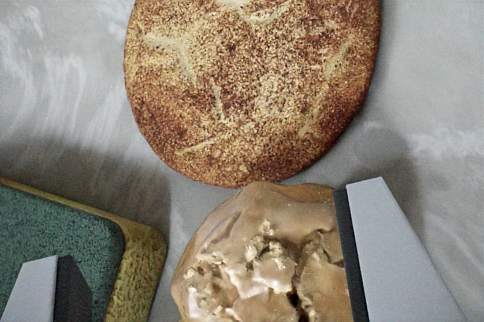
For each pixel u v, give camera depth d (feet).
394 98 1.202
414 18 1.206
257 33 1.255
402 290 0.469
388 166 1.190
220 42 1.275
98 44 1.393
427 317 0.456
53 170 1.393
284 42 1.238
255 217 1.058
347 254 0.494
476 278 1.131
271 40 1.244
